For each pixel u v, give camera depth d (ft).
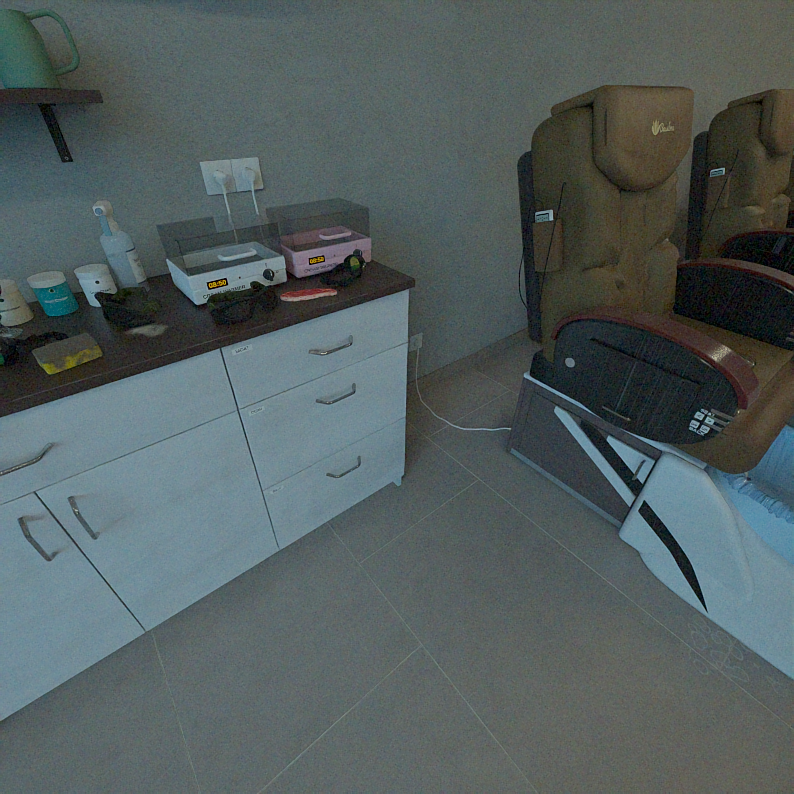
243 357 3.102
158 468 3.092
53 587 3.012
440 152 5.238
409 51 4.376
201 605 4.272
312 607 4.259
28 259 3.249
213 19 3.268
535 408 5.293
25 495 2.600
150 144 3.387
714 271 4.814
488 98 5.312
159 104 3.305
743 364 3.203
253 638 4.016
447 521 5.118
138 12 2.991
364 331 3.753
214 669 3.799
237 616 4.184
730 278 4.720
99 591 3.278
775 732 3.436
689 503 4.008
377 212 5.070
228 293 3.191
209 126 3.582
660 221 4.591
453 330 7.180
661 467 4.100
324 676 3.756
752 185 6.238
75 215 3.302
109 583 3.303
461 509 5.265
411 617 4.180
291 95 3.869
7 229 3.095
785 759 3.297
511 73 5.355
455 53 4.722
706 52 8.092
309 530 4.662
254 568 4.606
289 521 4.362
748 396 3.086
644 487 4.355
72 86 2.958
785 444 4.581
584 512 5.233
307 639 4.010
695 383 3.290
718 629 4.095
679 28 7.171
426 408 6.947
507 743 3.373
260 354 3.182
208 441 3.258
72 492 2.771
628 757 3.304
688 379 3.342
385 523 5.091
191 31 3.219
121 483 2.962
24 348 2.559
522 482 5.633
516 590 4.410
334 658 3.876
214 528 3.736
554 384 4.633
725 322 4.915
